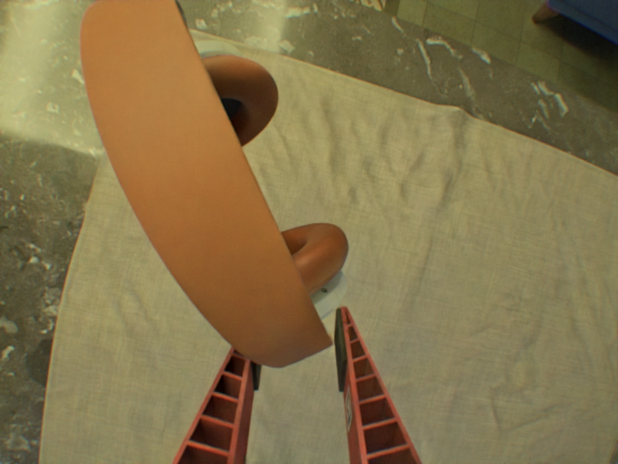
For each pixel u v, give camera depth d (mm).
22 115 430
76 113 439
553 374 540
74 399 446
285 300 114
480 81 511
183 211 97
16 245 433
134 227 452
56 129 436
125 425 456
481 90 512
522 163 522
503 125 518
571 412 548
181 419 466
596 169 542
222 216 99
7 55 424
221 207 98
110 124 95
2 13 420
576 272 540
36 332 439
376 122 491
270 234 102
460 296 513
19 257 434
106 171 446
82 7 435
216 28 460
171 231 98
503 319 524
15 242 433
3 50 423
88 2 436
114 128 95
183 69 95
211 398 122
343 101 484
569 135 534
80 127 441
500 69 515
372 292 496
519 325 528
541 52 1320
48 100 434
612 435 563
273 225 102
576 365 546
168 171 95
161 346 460
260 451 481
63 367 444
